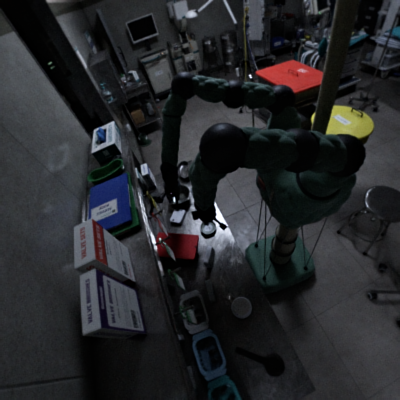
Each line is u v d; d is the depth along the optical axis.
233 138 0.365
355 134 1.340
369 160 2.236
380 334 1.309
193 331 0.836
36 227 0.490
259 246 1.739
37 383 0.314
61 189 0.675
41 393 0.311
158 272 0.581
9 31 0.667
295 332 1.452
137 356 0.457
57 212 0.604
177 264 1.082
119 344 0.480
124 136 1.066
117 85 2.063
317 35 2.678
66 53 1.512
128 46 3.647
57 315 0.434
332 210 0.812
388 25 2.683
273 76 1.837
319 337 1.395
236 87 0.692
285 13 3.964
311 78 1.694
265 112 2.186
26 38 2.944
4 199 0.421
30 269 0.418
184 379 0.404
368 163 2.214
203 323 0.847
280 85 0.716
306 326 1.458
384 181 2.033
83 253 0.437
